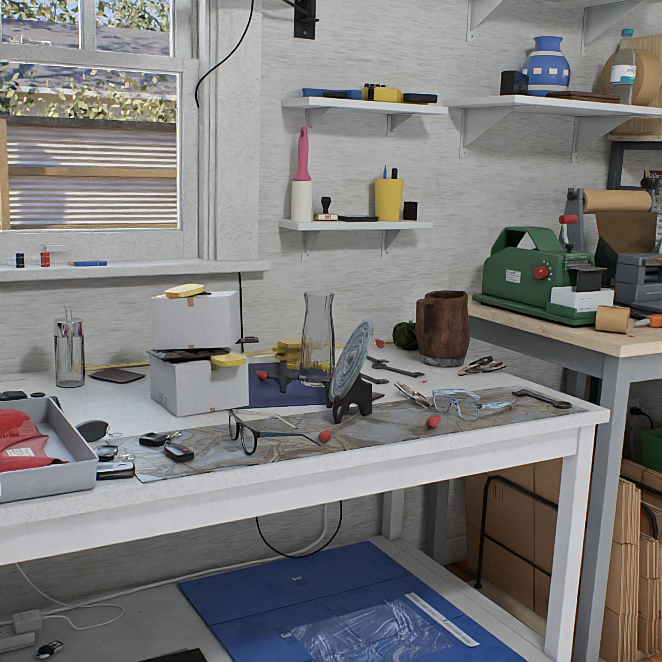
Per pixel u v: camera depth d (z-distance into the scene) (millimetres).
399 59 2262
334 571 2258
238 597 2108
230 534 2294
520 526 2351
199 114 2063
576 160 2640
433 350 2088
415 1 2251
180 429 1565
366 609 2073
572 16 2525
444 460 1617
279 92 2112
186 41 2071
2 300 1884
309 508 2405
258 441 1505
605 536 1983
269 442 1502
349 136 2234
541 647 1950
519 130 2510
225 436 1526
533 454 1733
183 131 2060
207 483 1348
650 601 2133
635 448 3062
